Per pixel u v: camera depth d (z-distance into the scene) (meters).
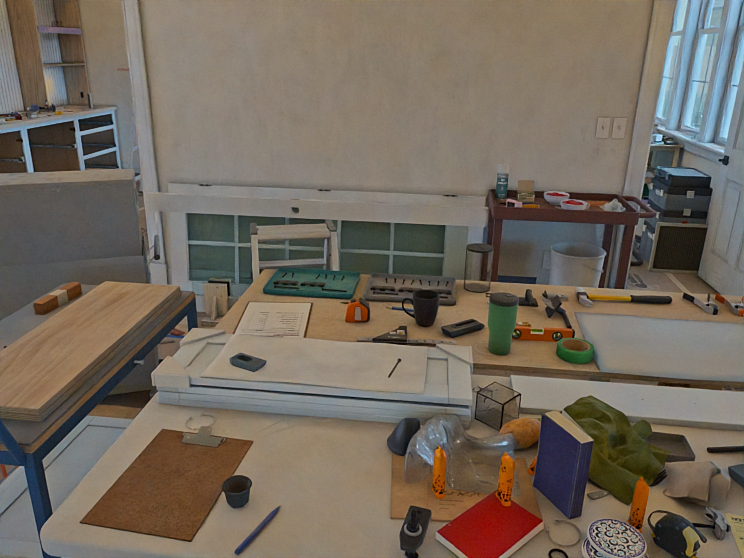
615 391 1.643
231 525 1.187
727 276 4.361
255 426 1.499
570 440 1.181
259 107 3.782
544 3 3.394
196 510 1.219
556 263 3.550
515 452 1.417
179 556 1.119
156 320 2.110
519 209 3.315
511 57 3.508
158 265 4.202
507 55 3.508
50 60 7.352
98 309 2.096
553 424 1.222
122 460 1.368
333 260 3.094
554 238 3.831
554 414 1.244
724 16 4.979
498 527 1.167
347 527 1.187
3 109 6.619
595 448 1.359
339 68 3.646
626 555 1.075
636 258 5.173
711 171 5.089
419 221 3.565
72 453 2.247
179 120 3.872
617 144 3.597
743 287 4.142
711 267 4.604
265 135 3.837
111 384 1.792
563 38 3.442
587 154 3.637
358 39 3.578
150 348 2.027
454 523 1.173
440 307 2.166
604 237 3.716
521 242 3.866
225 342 1.735
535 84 3.541
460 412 1.486
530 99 3.572
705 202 4.755
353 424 1.513
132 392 3.083
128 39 3.731
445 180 3.793
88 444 2.299
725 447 1.427
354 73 3.645
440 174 3.784
